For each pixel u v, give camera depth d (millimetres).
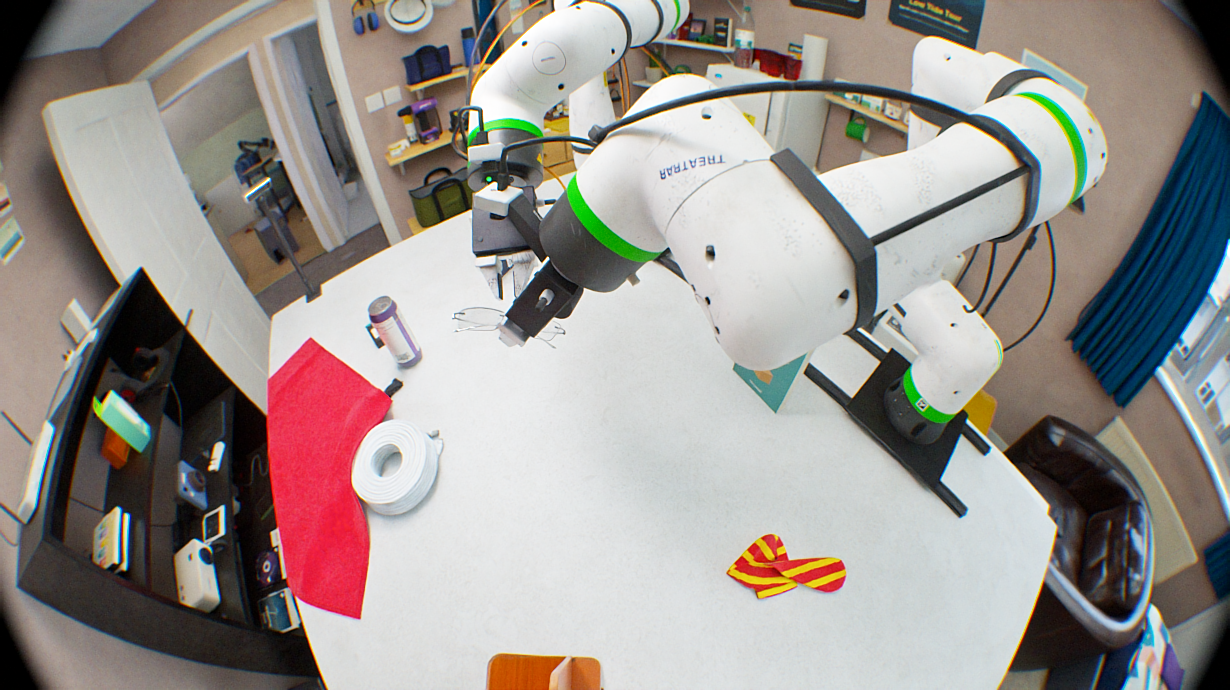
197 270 957
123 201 440
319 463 618
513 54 361
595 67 369
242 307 1350
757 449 639
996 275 1152
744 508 572
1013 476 526
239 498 922
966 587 414
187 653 320
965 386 463
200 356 774
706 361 769
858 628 420
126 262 472
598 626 464
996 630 340
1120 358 608
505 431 678
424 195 1866
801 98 1308
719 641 440
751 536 541
